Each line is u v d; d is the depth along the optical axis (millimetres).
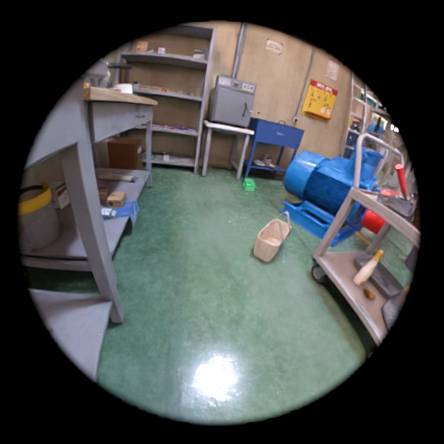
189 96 2022
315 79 2466
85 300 577
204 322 789
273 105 2628
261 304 921
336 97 2662
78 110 281
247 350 711
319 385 601
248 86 1996
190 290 922
